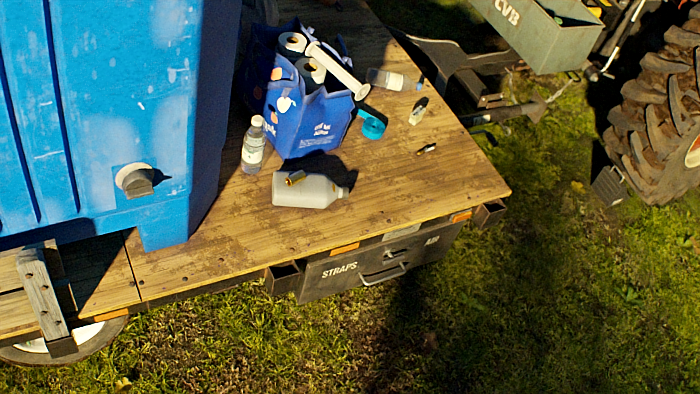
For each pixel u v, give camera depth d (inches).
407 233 73.36
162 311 82.05
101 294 57.30
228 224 65.89
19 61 36.27
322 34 91.34
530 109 101.38
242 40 83.12
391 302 90.80
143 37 40.04
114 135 45.83
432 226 75.38
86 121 43.32
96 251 60.21
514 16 98.18
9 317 50.57
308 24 92.34
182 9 39.77
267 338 82.74
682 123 89.82
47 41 36.33
